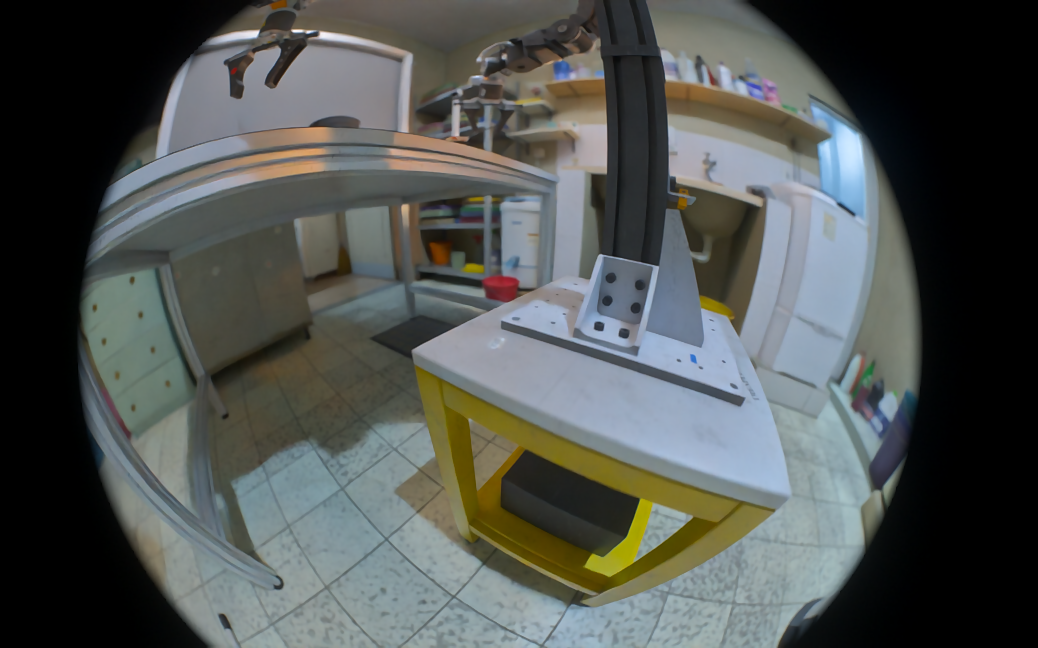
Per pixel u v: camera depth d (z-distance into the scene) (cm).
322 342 122.2
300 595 23.3
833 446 36.9
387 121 89.8
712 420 13.5
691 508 11.4
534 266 154.5
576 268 122.8
